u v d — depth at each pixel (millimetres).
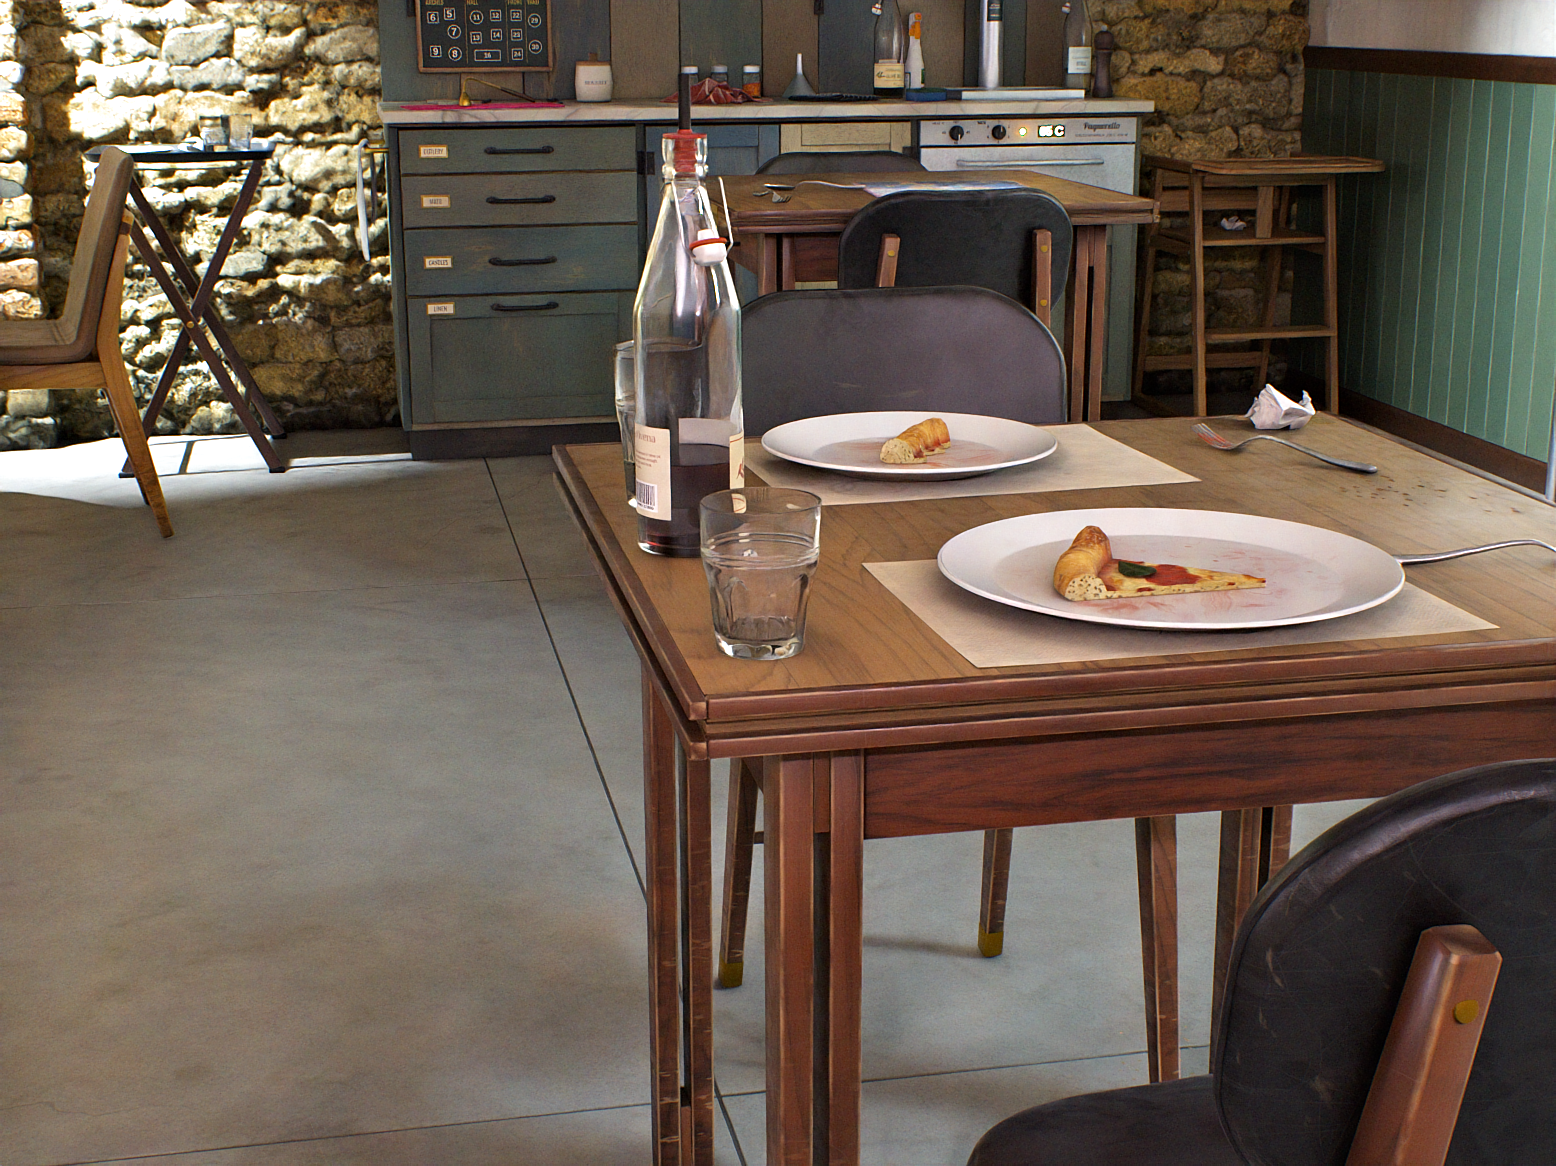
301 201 5872
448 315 5485
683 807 2072
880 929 2784
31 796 3265
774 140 5537
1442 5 5560
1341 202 6162
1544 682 1425
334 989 2622
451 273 5459
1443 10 5557
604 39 5854
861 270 3701
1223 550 1625
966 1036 2496
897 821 1445
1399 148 5806
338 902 2875
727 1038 2494
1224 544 1643
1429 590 1543
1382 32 5882
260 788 3294
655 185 5505
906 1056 2450
